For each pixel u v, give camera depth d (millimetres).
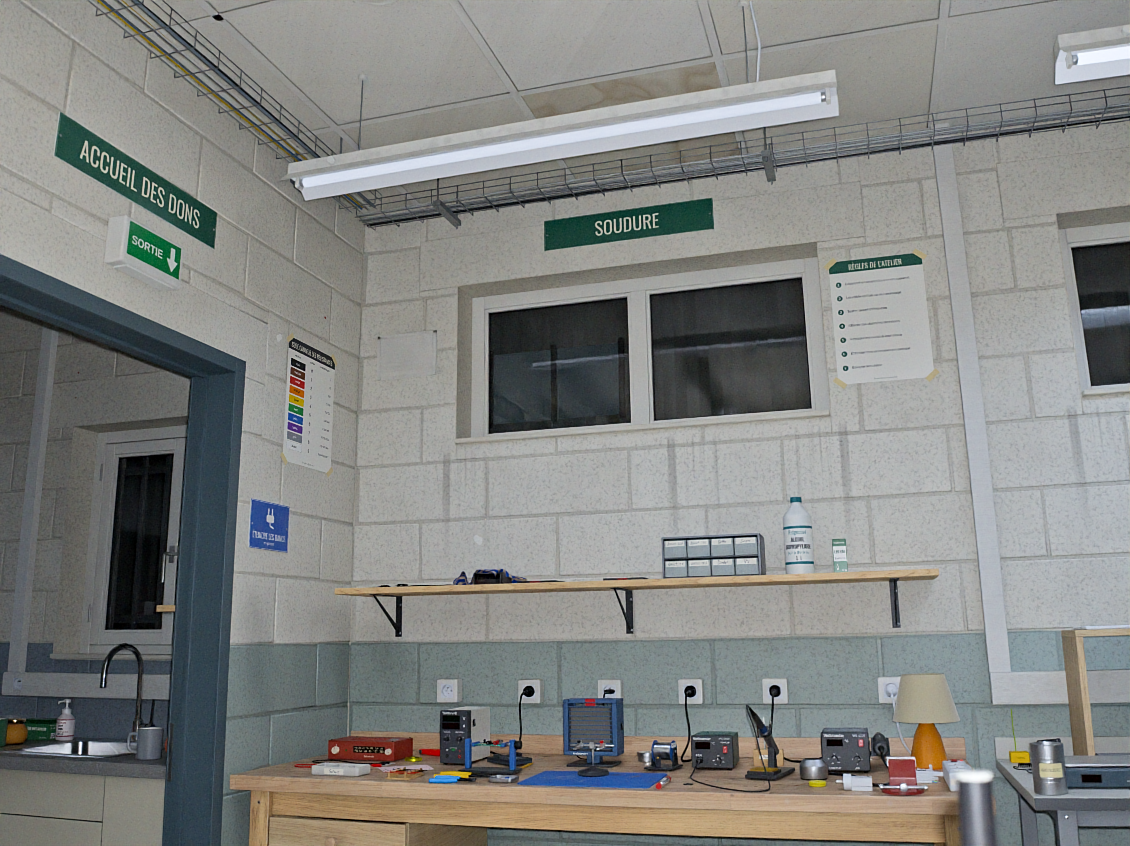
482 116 3073
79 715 3677
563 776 2576
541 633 3209
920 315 3061
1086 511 2801
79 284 2306
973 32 2648
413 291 3630
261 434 2991
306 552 3185
